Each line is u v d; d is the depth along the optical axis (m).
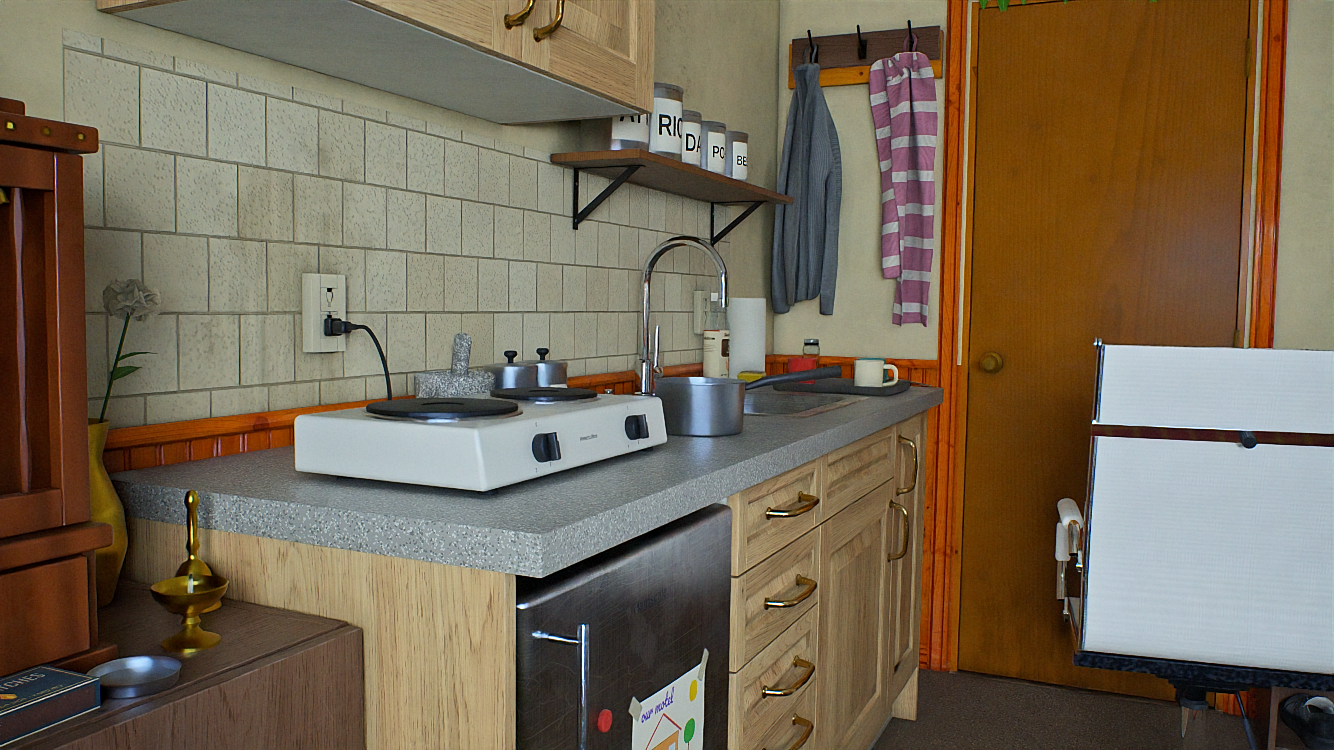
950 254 3.114
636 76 1.741
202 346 1.339
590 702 1.117
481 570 0.967
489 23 1.353
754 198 2.738
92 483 1.040
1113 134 2.918
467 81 1.556
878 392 2.462
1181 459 1.803
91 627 0.879
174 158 1.287
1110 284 2.944
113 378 1.069
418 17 1.224
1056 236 2.998
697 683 1.386
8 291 0.887
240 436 1.406
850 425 1.895
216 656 0.919
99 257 1.200
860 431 1.964
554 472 1.226
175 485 1.151
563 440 1.248
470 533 0.970
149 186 1.256
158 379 1.280
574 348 2.213
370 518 1.020
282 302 1.461
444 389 1.611
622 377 2.388
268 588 1.084
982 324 3.100
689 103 2.701
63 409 0.848
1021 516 3.084
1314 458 1.734
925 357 3.178
